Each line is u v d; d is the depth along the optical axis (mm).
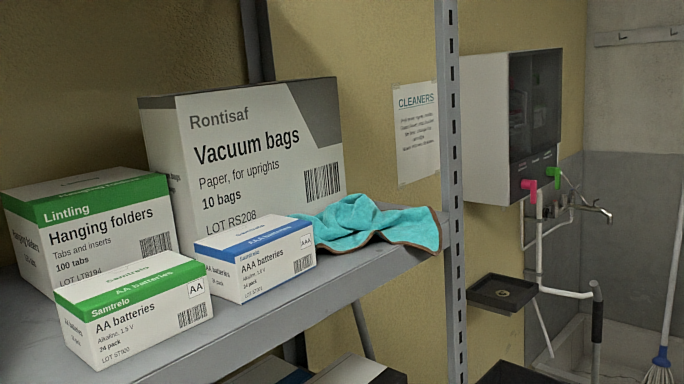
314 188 838
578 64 2346
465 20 1608
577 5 2262
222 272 559
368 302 1405
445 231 768
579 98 2402
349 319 1353
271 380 961
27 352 493
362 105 1299
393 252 678
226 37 992
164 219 681
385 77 1354
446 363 1756
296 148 799
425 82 1485
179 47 923
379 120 1355
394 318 1503
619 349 2568
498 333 2034
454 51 729
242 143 722
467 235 1766
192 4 933
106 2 824
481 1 1666
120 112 859
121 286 477
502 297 1753
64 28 784
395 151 1420
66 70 792
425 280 1603
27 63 753
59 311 484
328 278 601
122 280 491
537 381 1695
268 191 766
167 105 654
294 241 603
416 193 1516
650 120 2284
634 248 2453
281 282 593
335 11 1195
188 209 682
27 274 661
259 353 528
